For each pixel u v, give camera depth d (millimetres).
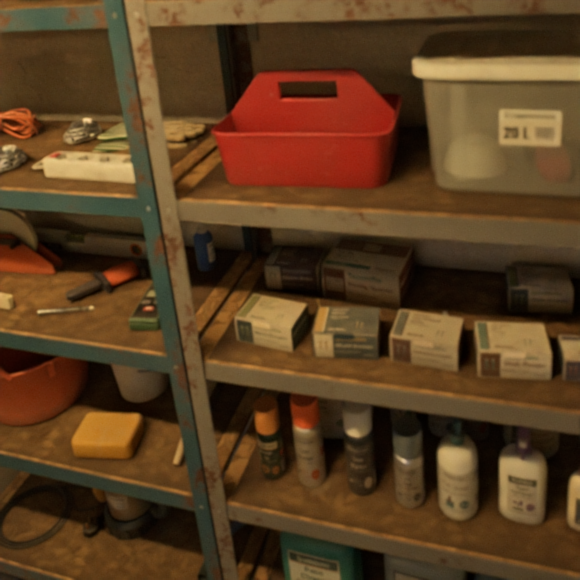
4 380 1637
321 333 1294
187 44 1625
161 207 1235
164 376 1798
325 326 1312
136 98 1177
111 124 1726
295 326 1340
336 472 1498
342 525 1366
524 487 1303
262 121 1329
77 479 1570
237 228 1750
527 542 1292
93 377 1888
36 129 1673
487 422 1545
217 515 1455
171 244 1255
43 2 1252
